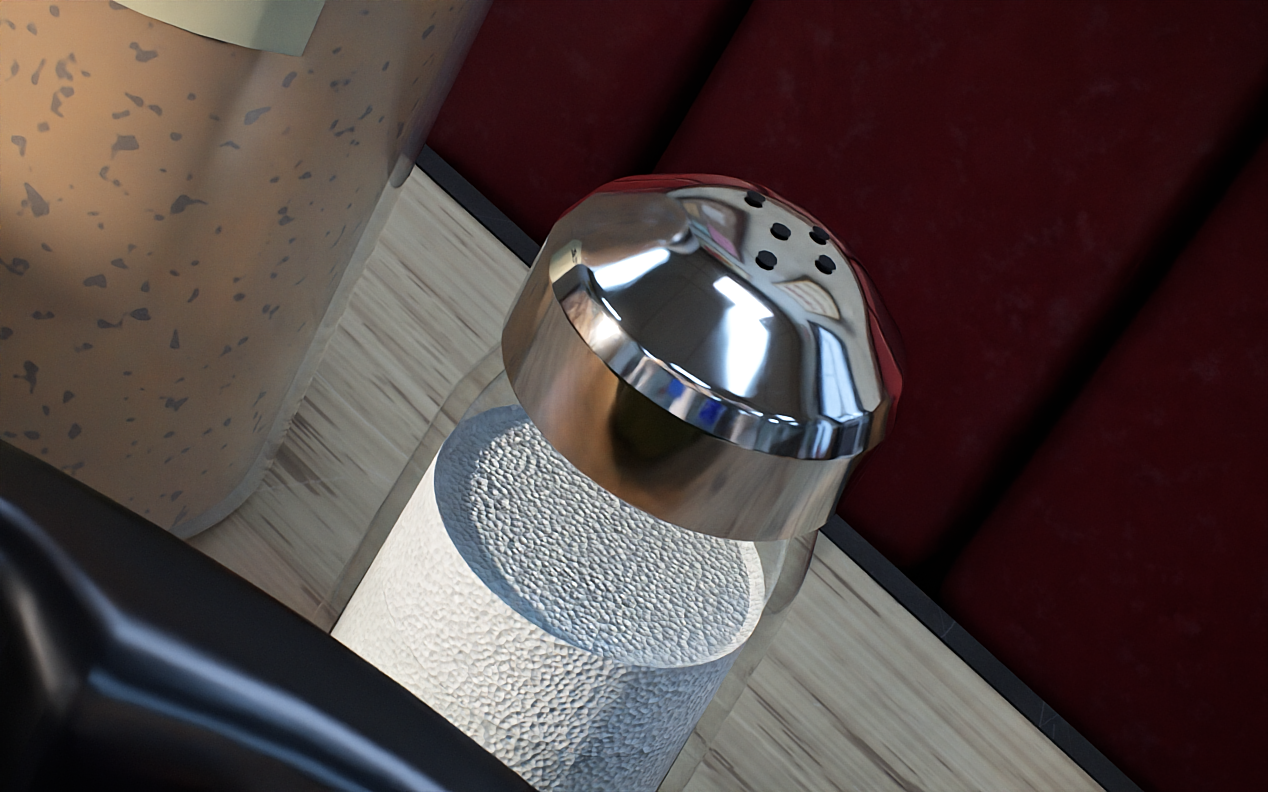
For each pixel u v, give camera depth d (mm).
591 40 833
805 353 201
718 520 204
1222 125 723
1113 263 751
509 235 352
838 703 307
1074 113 742
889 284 790
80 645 153
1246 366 729
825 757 298
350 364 316
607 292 201
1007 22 748
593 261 203
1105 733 782
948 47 761
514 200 865
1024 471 787
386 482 302
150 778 153
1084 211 747
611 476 203
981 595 797
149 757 153
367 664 159
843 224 795
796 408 200
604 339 200
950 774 306
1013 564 788
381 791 154
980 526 805
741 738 294
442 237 345
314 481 296
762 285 201
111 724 152
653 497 203
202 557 160
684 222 204
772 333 200
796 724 300
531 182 860
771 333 200
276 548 285
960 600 804
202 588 158
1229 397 734
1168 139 729
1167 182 735
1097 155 741
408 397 316
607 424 201
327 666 157
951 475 798
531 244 353
